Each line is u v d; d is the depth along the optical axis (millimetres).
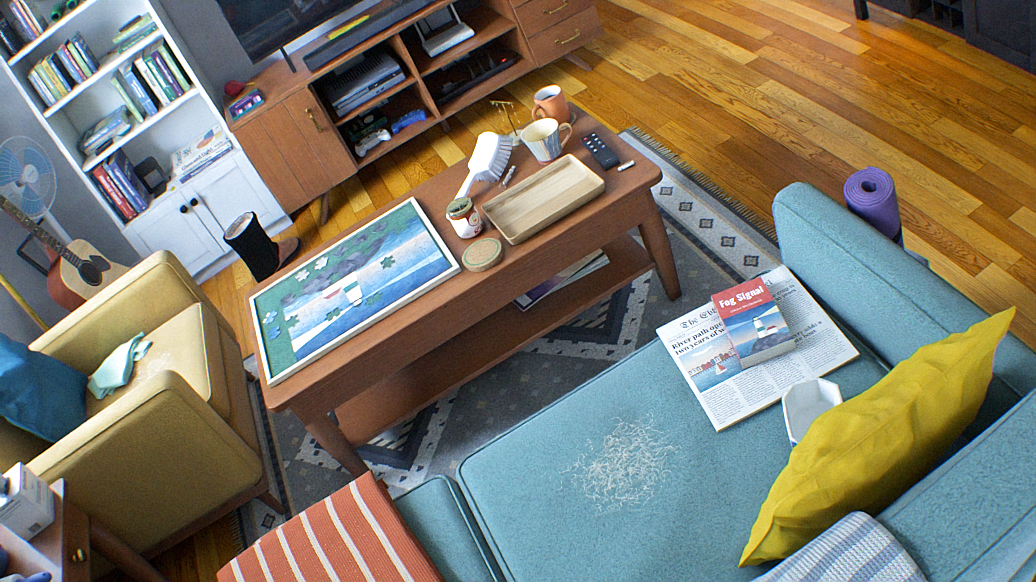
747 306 1441
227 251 3217
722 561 1153
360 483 1514
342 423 2109
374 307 1898
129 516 1898
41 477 1734
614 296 2275
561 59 3451
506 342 2093
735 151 2544
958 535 690
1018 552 713
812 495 808
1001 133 2132
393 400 2099
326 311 1963
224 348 2321
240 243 2854
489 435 2087
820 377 1312
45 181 3000
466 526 1403
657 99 2934
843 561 711
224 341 2358
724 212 2348
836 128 2439
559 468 1391
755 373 1367
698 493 1254
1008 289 1757
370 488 1486
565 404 1500
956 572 674
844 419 856
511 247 1880
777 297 1467
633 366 1503
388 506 1444
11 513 1522
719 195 2421
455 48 3037
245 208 3157
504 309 2186
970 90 2323
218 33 3004
